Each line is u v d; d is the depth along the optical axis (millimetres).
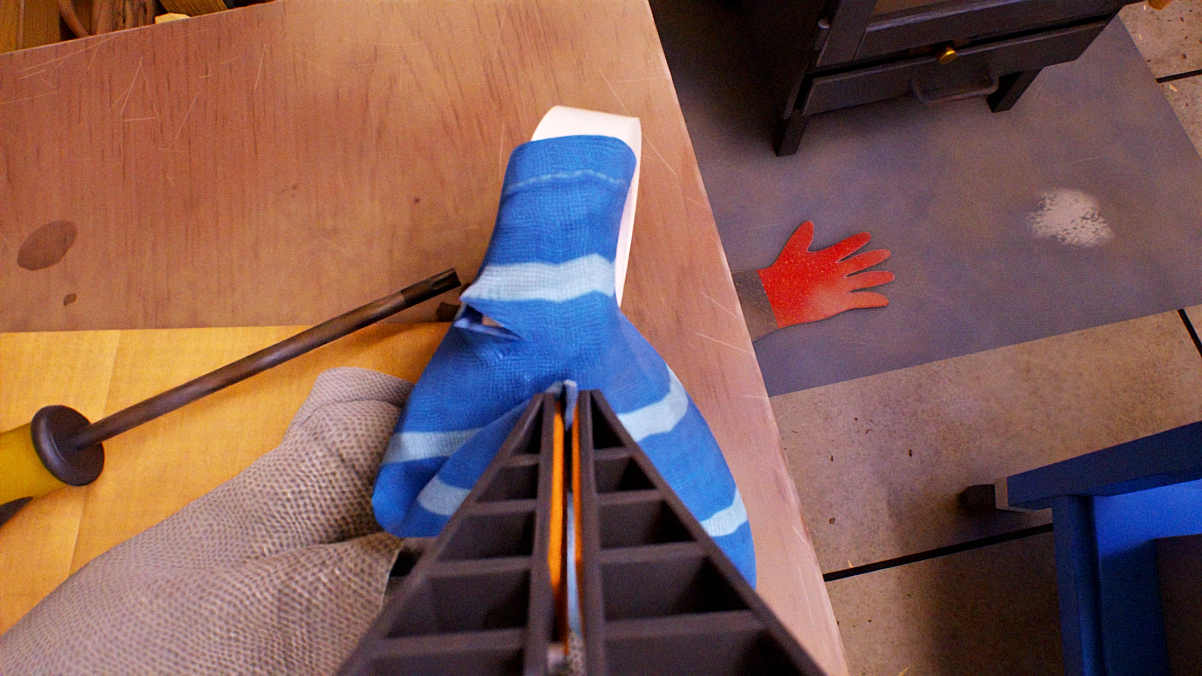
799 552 215
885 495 938
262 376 235
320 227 257
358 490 199
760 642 78
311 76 279
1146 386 972
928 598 896
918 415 971
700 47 1167
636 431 149
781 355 993
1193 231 1031
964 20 823
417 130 269
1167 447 600
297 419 215
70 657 177
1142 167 1067
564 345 137
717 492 168
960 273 1023
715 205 1072
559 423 124
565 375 138
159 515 221
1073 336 999
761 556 215
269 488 200
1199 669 629
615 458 112
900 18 807
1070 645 701
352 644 169
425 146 266
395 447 150
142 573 187
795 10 855
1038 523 920
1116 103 1104
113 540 219
